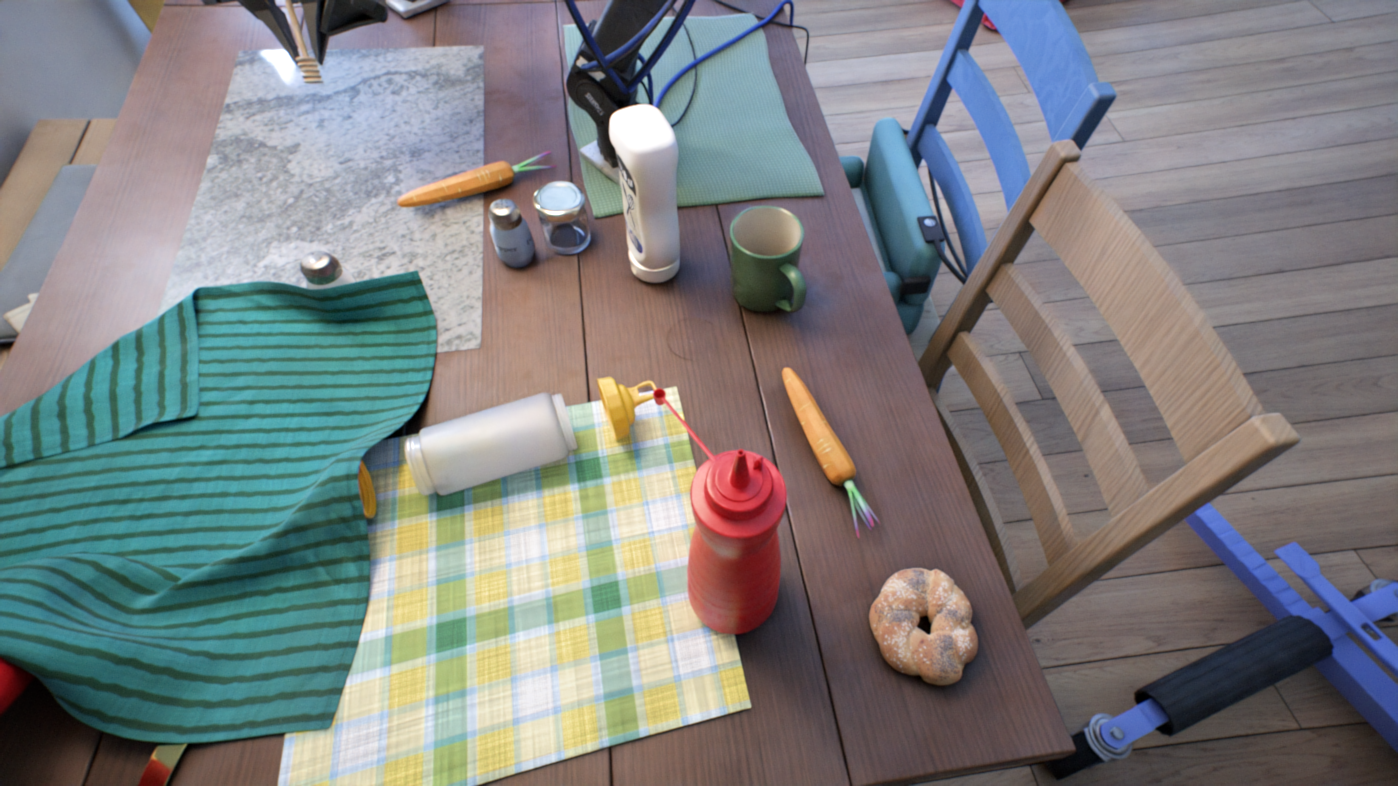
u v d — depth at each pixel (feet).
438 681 1.997
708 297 2.803
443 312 2.722
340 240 2.911
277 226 2.941
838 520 2.288
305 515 2.106
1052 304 6.105
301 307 2.659
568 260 2.894
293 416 2.457
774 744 1.931
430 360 2.593
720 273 2.876
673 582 2.156
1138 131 7.384
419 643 2.051
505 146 3.269
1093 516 5.031
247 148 3.187
